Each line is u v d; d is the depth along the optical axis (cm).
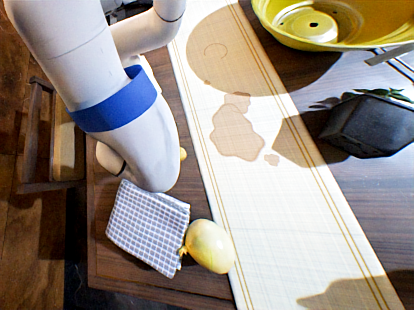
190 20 61.0
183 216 37.1
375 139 29.8
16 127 95.6
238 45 51.6
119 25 36.1
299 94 42.2
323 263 32.3
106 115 15.4
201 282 38.0
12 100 96.6
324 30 43.6
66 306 103.2
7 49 100.2
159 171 18.5
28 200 93.9
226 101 47.9
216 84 50.5
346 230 32.5
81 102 17.0
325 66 42.0
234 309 34.8
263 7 45.3
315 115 39.7
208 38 56.2
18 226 85.4
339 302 30.3
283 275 33.7
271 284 34.0
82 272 113.1
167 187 21.5
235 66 50.0
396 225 30.6
